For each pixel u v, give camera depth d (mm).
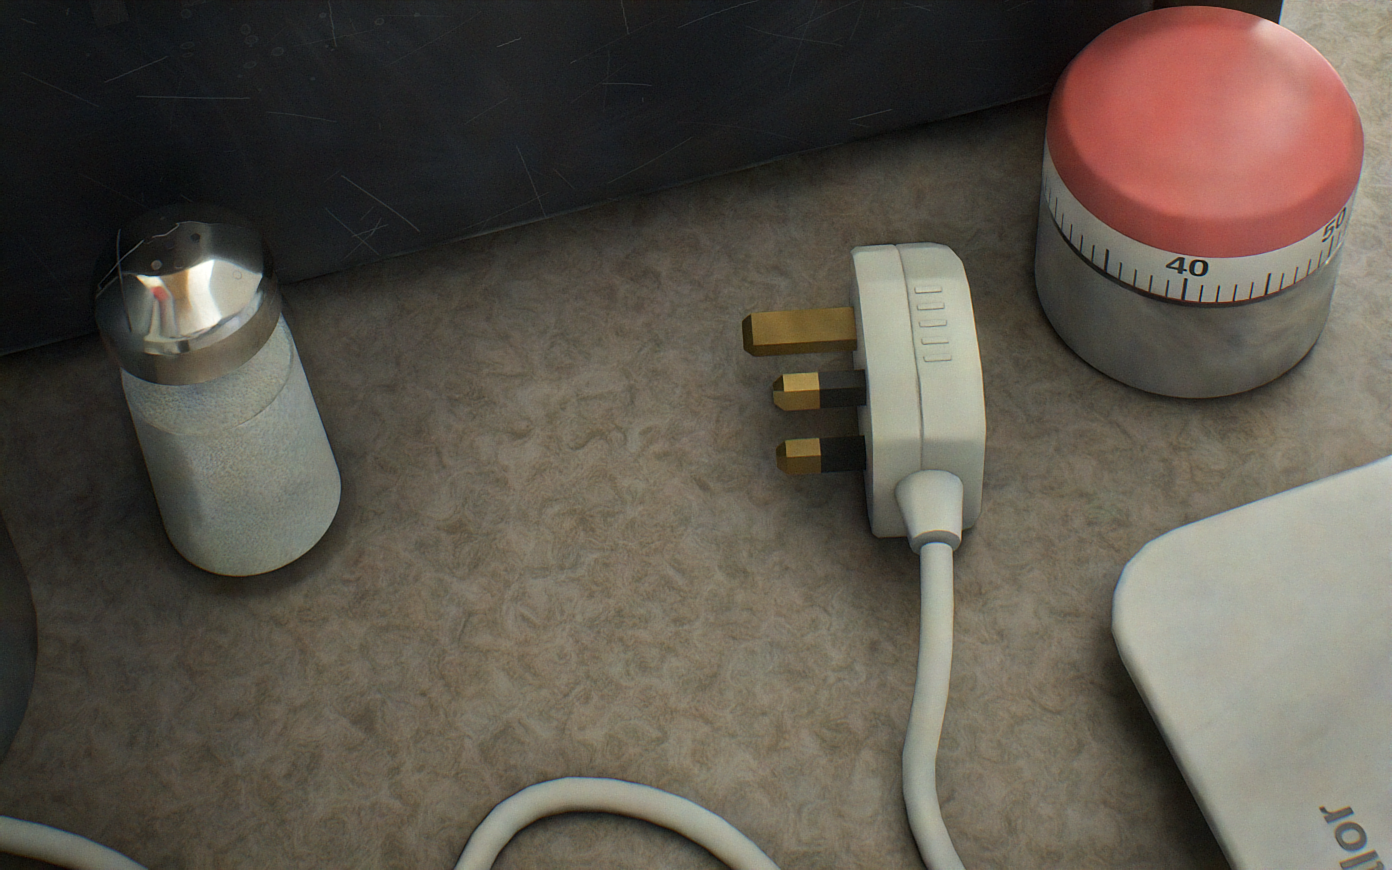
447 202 529
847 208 558
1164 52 501
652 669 483
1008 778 464
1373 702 451
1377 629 460
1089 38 548
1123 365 514
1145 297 495
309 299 549
